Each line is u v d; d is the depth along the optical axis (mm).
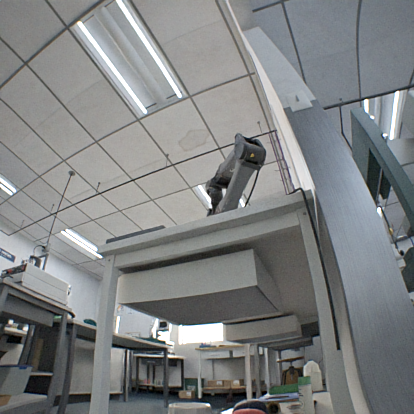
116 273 858
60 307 1682
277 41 1866
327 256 692
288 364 3561
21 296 1419
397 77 2008
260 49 1126
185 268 814
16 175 3075
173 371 4254
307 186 819
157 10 1626
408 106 871
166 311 965
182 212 3909
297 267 1012
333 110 2431
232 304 889
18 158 2814
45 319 1600
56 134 2596
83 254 5091
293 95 799
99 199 3607
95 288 6124
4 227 4074
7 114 2257
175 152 2943
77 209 3792
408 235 949
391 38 1736
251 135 2761
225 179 1051
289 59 2005
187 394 3459
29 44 1724
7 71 1884
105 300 778
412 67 1924
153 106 2518
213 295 791
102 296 793
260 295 812
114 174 3201
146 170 3171
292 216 678
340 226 502
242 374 3767
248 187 3468
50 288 1667
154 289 817
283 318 1599
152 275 852
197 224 753
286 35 1809
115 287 831
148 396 3382
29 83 2011
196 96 2359
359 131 853
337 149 609
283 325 1572
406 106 886
